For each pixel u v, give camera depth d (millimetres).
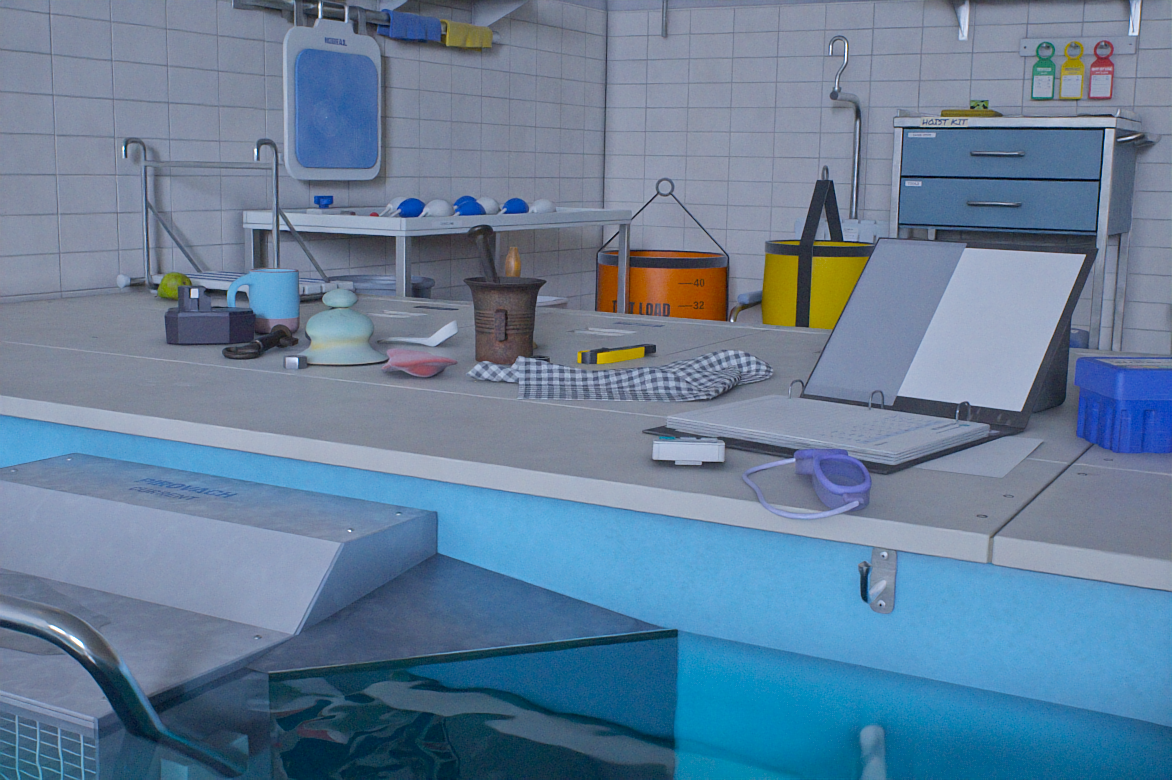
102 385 1788
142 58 3006
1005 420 1613
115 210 2981
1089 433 1537
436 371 1909
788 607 1243
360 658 1203
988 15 4152
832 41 4131
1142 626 1098
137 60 2995
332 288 2917
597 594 1338
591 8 4656
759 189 4571
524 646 1239
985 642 1161
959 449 1469
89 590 1356
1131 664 1106
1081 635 1122
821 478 1217
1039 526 1166
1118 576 1090
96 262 2950
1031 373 1636
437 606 1306
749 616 1263
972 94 4203
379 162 3627
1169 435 1482
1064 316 1665
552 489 1333
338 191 3614
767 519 1229
